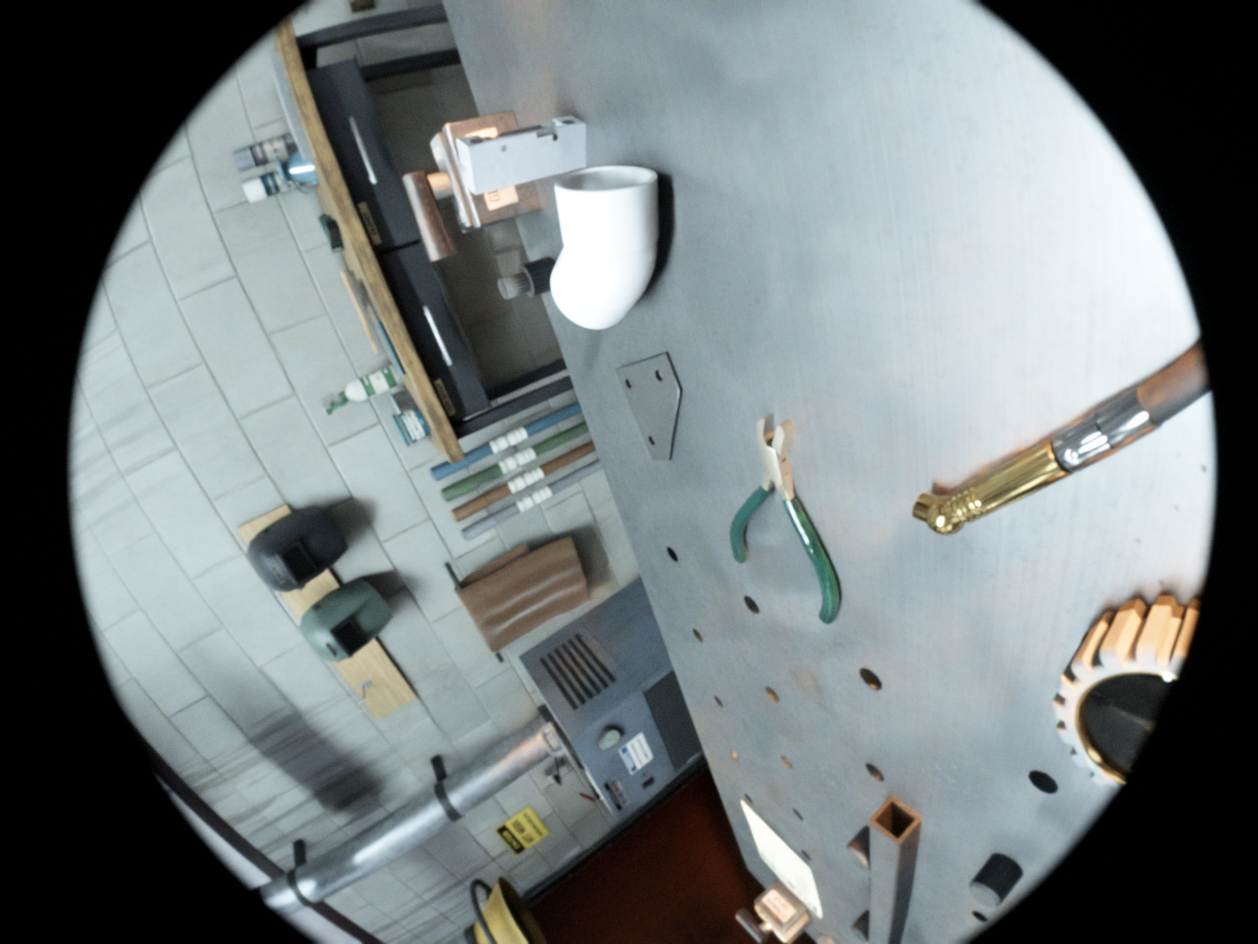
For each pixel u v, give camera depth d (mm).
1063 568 157
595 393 426
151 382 1314
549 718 2040
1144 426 110
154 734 1466
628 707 1824
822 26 140
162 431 1359
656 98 213
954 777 253
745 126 184
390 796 2037
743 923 673
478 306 1804
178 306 1314
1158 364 109
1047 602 167
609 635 2131
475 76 341
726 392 274
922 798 288
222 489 1490
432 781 2134
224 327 1398
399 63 1391
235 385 1450
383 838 1741
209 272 1339
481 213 330
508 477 2018
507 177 260
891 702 274
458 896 2357
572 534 2235
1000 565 179
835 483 236
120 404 1272
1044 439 146
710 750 660
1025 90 105
